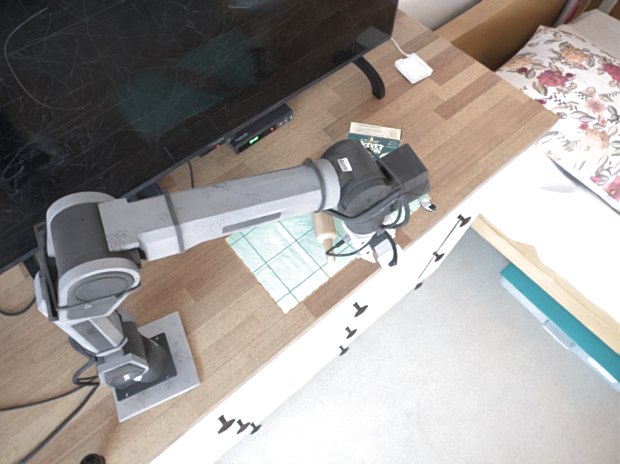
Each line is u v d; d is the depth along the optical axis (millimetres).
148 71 617
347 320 1052
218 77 716
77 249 326
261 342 713
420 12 1266
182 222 357
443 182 867
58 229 339
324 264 780
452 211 871
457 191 856
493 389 1586
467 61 1042
